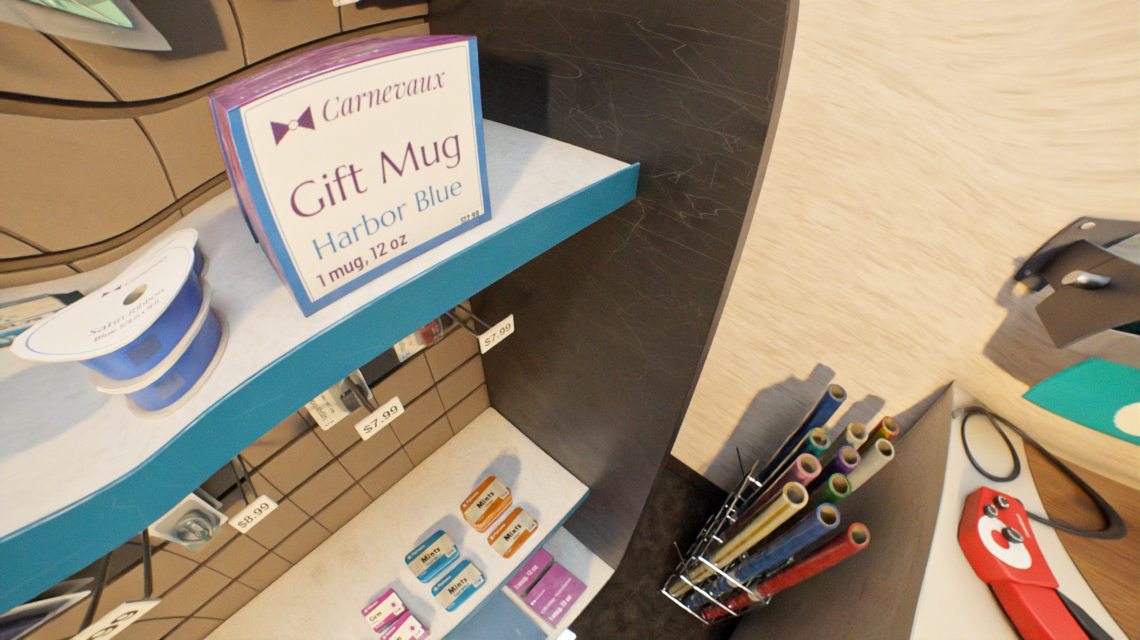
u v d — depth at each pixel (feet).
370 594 1.992
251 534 1.667
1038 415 1.475
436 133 0.631
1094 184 1.044
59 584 0.941
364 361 0.663
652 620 3.385
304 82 0.422
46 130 0.615
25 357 0.322
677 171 1.002
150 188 0.780
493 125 1.310
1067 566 1.093
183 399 0.464
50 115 0.628
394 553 2.197
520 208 0.876
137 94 0.667
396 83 0.529
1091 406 1.022
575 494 2.549
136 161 0.720
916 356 2.008
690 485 4.438
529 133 1.248
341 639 1.751
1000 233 1.311
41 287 0.669
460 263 0.737
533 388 2.325
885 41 1.287
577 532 3.387
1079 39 0.947
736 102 0.802
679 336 1.315
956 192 1.422
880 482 2.245
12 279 0.667
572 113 1.120
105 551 0.365
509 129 1.277
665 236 1.142
